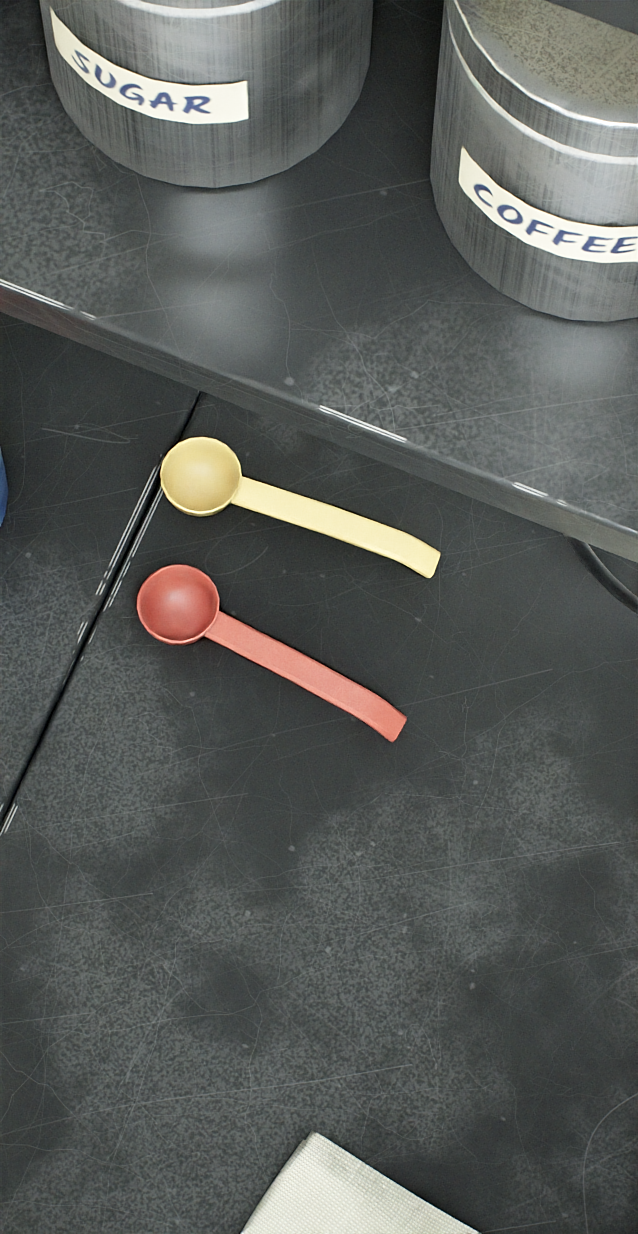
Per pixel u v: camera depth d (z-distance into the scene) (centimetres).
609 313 94.2
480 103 86.2
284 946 144.2
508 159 87.3
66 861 145.3
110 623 148.7
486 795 146.4
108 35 88.6
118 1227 140.3
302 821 146.0
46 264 95.4
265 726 147.3
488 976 143.9
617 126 83.1
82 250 95.5
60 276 95.2
